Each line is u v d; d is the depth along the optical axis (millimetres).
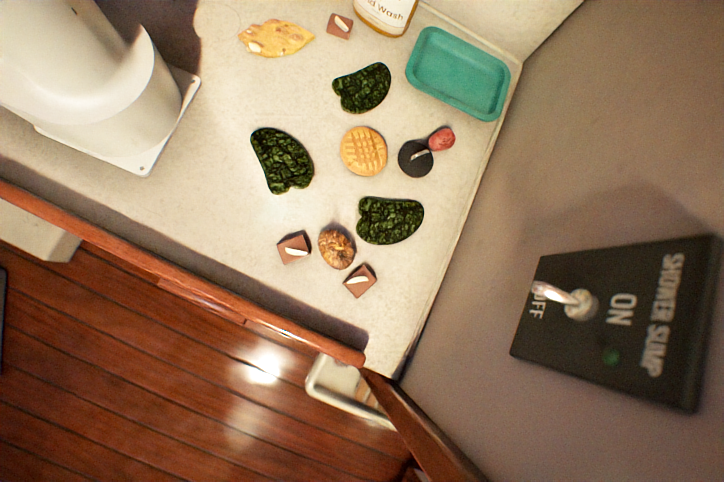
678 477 98
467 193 397
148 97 275
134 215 317
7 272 987
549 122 299
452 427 225
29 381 955
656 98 183
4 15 170
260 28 367
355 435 1133
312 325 337
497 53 441
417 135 395
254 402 1084
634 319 132
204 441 1033
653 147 170
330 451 1107
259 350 1113
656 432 110
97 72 239
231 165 345
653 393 112
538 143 301
